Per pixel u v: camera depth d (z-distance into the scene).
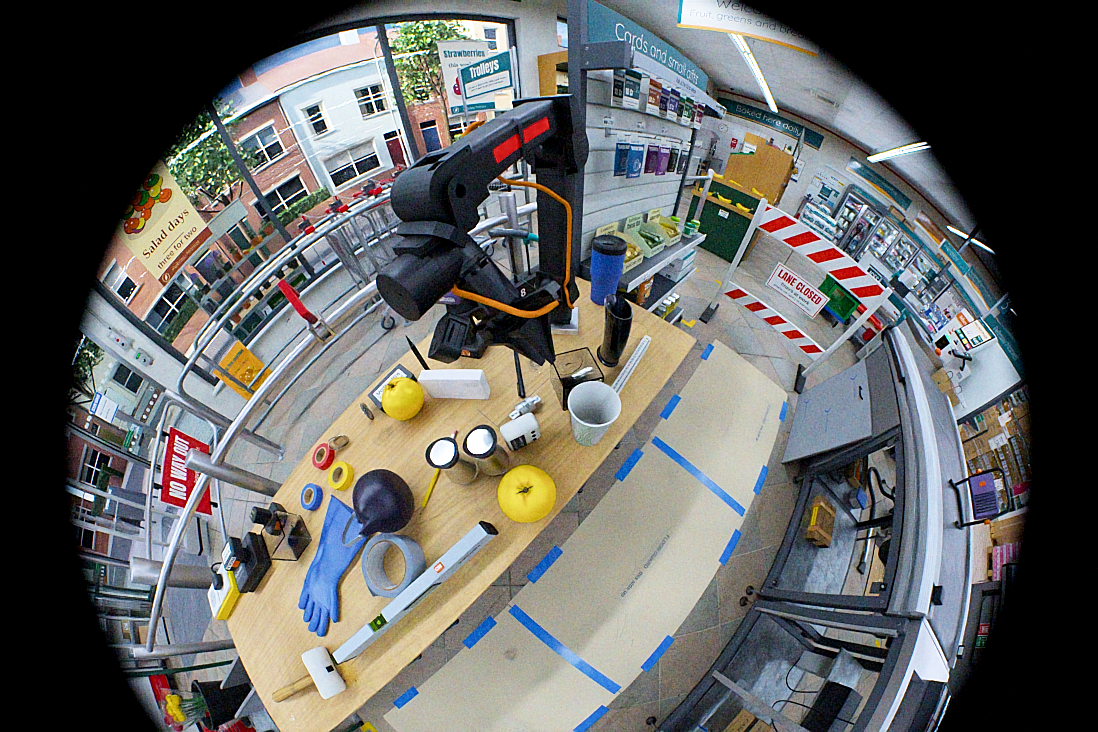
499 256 2.074
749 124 2.270
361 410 0.511
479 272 0.222
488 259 0.229
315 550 0.384
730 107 2.134
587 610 0.967
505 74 0.621
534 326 0.287
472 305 0.248
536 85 1.162
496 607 0.986
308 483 0.443
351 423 0.499
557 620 0.955
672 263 1.048
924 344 0.572
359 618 0.336
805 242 0.760
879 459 1.104
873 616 0.269
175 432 0.438
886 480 1.028
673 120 0.418
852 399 0.801
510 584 1.029
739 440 1.241
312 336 0.384
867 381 0.722
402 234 0.185
